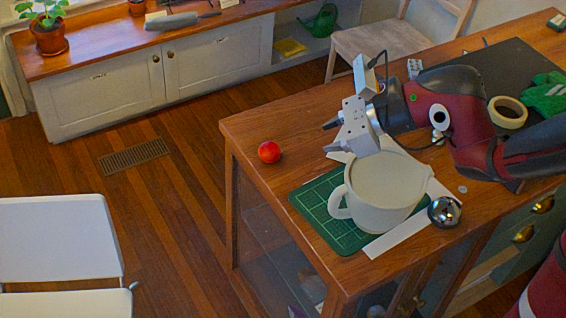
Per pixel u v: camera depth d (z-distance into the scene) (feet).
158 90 8.880
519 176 2.693
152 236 7.647
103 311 5.274
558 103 4.541
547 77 4.908
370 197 3.829
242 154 4.714
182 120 9.283
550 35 6.211
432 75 3.017
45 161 8.512
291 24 10.864
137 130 9.074
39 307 5.251
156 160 8.634
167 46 8.385
